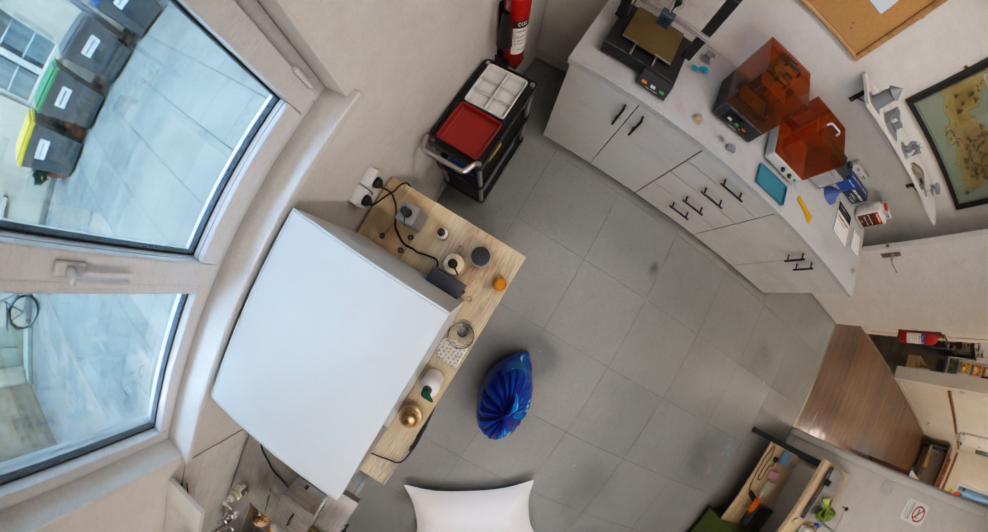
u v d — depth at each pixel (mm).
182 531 561
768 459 1639
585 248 2005
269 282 697
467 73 1291
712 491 1873
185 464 660
